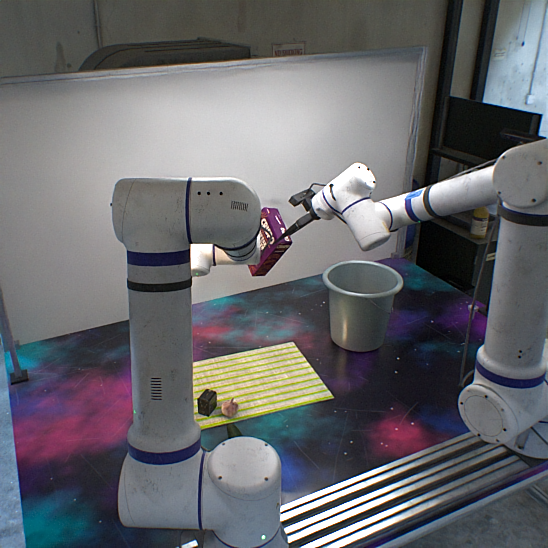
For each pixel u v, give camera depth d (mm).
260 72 2123
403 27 4605
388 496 1426
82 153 1974
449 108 4724
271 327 2235
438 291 2462
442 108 4994
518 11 4973
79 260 2129
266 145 2257
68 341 2183
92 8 3683
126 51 2657
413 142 2519
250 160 2255
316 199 1774
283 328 2225
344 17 4375
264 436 1686
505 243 1250
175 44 2898
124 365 2031
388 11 4496
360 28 4463
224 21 4039
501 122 4251
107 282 2213
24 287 2084
